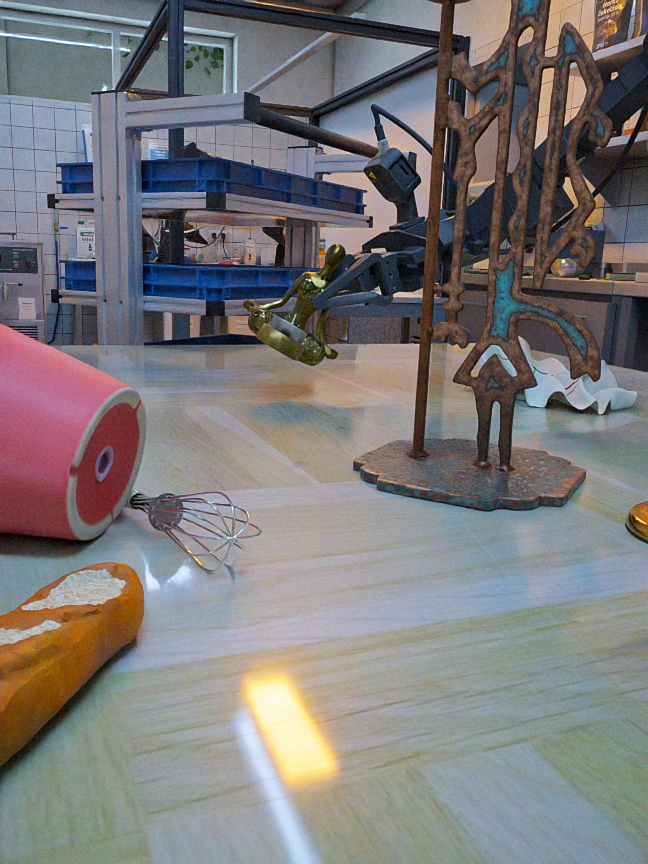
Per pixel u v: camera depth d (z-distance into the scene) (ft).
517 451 1.809
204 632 0.932
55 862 0.573
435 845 0.604
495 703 0.804
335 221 5.454
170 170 4.458
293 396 2.564
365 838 0.608
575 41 1.428
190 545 1.210
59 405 1.094
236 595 1.037
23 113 18.028
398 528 1.324
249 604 1.012
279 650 0.896
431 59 8.562
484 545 1.258
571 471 1.647
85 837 0.598
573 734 0.755
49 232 18.791
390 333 12.823
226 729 0.742
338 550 1.213
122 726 0.741
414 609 1.015
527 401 2.547
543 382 2.590
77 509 1.129
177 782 0.665
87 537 1.181
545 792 0.670
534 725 0.767
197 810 0.632
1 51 25.408
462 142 1.563
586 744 0.740
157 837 0.601
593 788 0.677
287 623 0.963
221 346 3.921
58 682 0.725
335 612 0.998
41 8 17.834
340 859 0.586
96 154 4.461
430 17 15.290
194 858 0.582
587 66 1.425
